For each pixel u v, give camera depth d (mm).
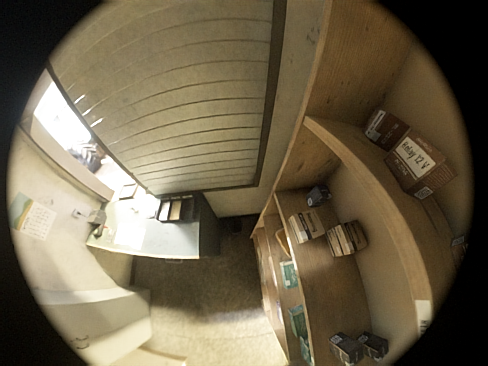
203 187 927
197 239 753
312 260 284
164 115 397
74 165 474
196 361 474
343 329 125
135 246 668
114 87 214
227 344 685
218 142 586
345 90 132
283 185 422
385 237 166
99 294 427
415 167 50
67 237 380
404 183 66
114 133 372
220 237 1624
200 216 888
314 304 200
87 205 691
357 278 216
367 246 221
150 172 677
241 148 643
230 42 211
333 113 180
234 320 906
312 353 102
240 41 210
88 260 537
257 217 1836
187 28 146
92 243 594
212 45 212
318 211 389
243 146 632
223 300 1074
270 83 348
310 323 165
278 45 219
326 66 103
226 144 605
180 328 769
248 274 1295
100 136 347
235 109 442
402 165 70
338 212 364
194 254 685
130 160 545
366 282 188
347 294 194
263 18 140
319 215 378
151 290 1039
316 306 195
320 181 437
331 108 170
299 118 206
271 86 359
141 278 1118
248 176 881
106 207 873
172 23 117
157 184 804
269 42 214
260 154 697
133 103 305
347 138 136
